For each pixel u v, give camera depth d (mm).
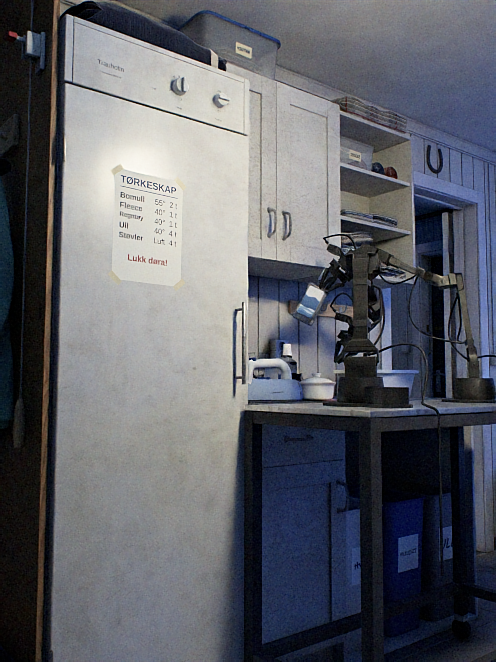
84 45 1668
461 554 2454
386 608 2178
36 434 1585
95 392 1628
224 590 1831
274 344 2780
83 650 1568
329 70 2922
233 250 1926
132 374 1695
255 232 2384
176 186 1815
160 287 1763
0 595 1733
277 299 2845
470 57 2802
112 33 1720
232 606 1845
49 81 1640
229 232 1921
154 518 1709
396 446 3020
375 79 3008
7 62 1927
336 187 2655
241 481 1891
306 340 2937
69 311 1599
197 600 1774
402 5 2416
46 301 1586
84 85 1662
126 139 1727
